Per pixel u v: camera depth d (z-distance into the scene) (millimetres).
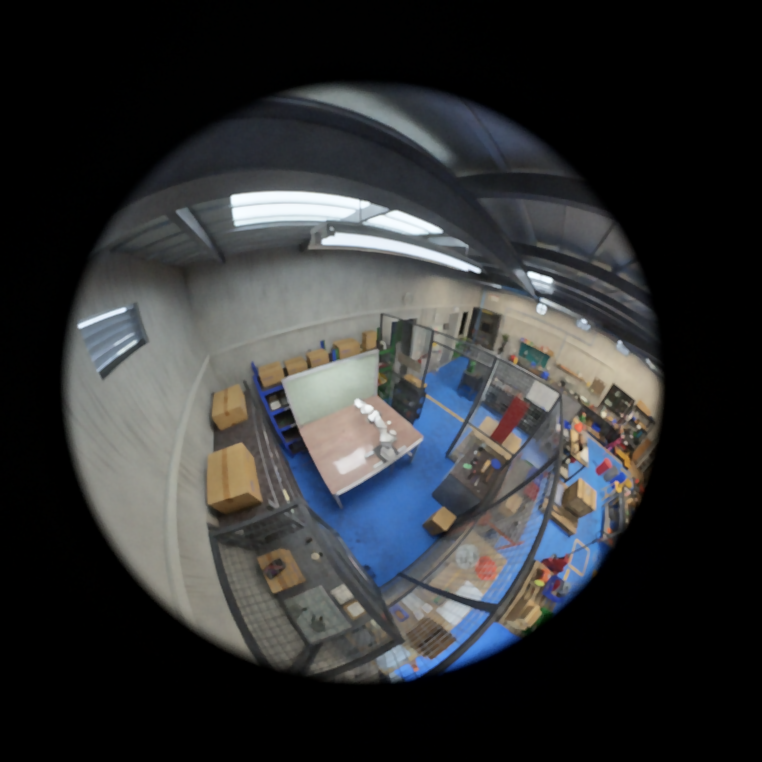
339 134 129
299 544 982
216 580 311
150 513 242
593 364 2493
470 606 248
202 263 1251
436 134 143
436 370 5619
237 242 1122
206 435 1178
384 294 3142
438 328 4493
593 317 1984
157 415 579
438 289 3983
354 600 610
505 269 931
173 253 650
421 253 718
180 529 357
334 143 144
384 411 3052
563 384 3593
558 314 3250
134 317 442
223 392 1575
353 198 284
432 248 576
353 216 911
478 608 206
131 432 328
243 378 2339
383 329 3579
